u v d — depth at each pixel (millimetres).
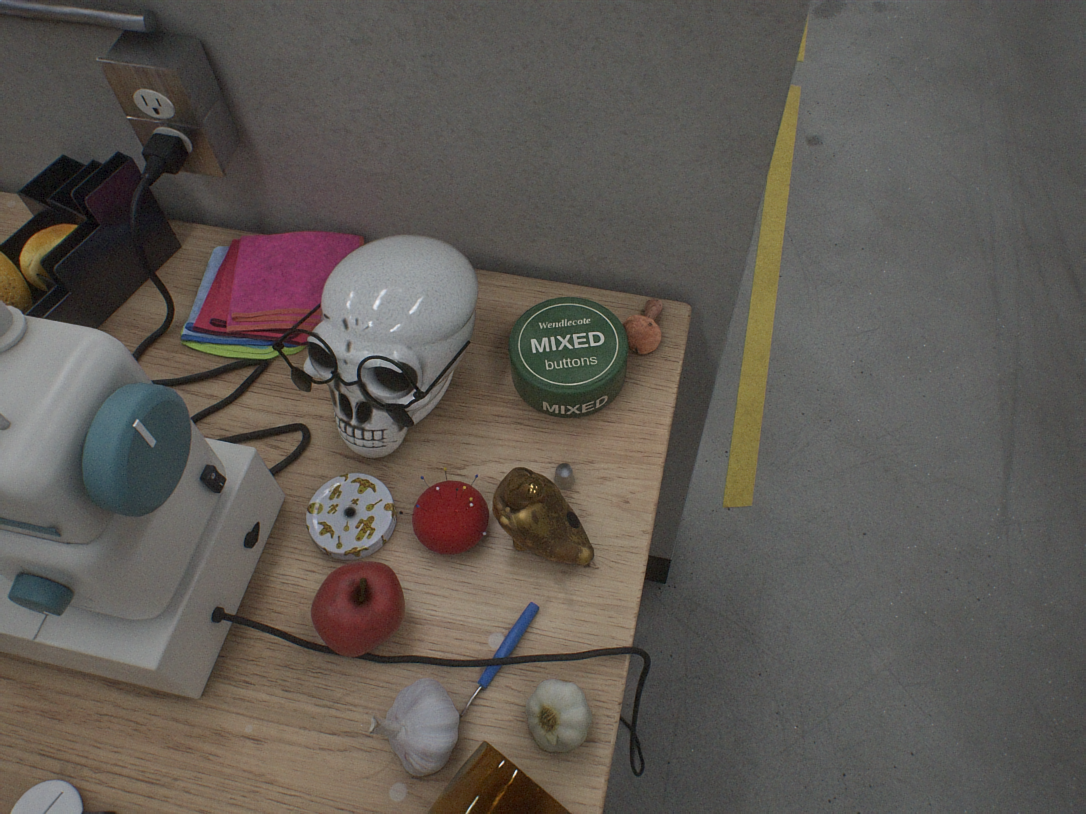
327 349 665
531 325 779
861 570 1487
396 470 753
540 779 620
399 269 683
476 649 670
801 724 1358
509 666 662
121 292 848
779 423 1642
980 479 1571
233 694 656
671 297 860
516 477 663
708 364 939
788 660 1410
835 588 1471
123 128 833
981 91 2116
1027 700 1369
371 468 754
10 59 790
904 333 1744
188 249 892
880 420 1641
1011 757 1326
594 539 715
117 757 634
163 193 903
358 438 722
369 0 653
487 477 747
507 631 676
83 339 476
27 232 868
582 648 668
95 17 700
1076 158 1989
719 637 1432
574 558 678
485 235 845
